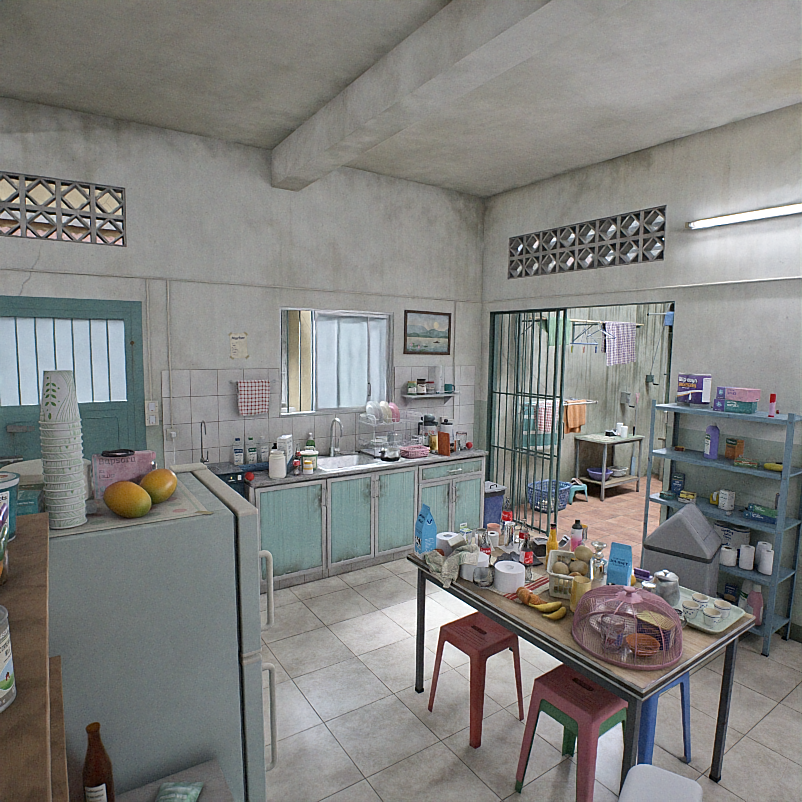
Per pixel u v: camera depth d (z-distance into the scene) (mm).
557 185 4553
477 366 5469
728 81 2828
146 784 1155
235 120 3495
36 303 3303
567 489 5827
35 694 474
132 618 1132
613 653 1795
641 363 7144
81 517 1125
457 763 2239
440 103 2621
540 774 2178
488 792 2086
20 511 1051
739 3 2160
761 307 3276
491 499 5040
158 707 1179
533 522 5192
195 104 3250
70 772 1085
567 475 6473
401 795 2067
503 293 5165
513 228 5010
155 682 1171
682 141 3628
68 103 3204
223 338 3998
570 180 4437
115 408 3628
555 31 1980
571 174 4425
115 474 1327
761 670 2891
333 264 4449
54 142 3267
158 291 3709
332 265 4445
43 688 483
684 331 3701
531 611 2089
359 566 4219
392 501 4320
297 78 2927
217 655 1247
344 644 3157
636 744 1687
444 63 2293
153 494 1266
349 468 4102
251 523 1265
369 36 2509
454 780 2146
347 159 3454
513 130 3611
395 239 4767
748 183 3293
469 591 2268
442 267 5093
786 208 3061
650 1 2183
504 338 5647
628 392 6891
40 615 616
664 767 2207
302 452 4010
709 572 2943
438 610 3587
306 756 2264
